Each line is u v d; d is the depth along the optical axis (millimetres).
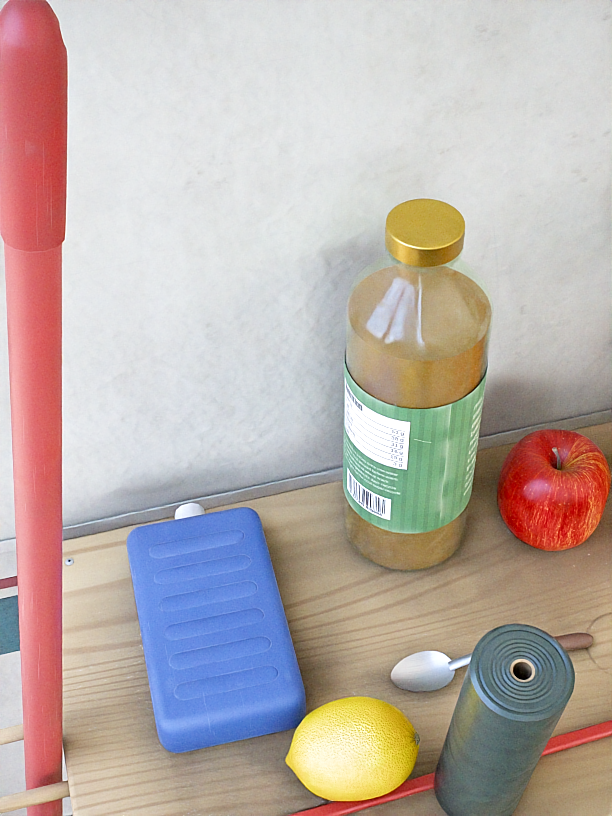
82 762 778
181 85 685
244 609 811
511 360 913
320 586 864
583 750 777
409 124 743
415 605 852
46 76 448
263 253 783
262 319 822
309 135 730
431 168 770
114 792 764
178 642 796
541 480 838
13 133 462
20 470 593
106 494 902
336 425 913
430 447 769
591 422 985
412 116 739
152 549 845
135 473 894
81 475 881
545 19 716
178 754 780
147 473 897
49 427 573
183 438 882
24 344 536
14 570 934
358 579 867
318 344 851
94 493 898
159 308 793
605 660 820
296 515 906
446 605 851
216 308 805
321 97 714
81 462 872
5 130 463
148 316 795
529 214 817
